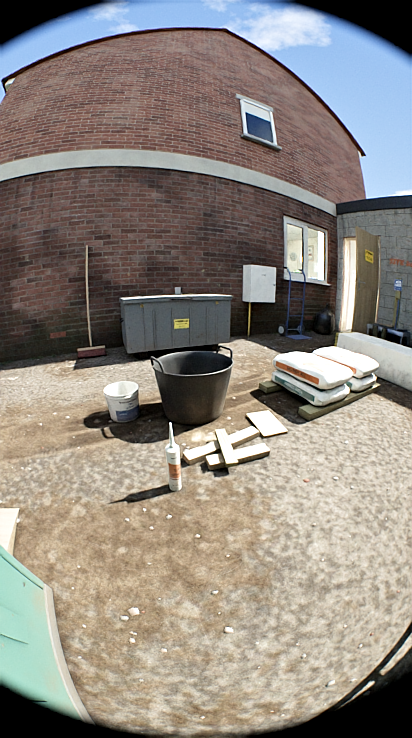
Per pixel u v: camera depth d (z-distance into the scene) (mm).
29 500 685
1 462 848
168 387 1217
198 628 325
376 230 3010
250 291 3268
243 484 873
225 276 3277
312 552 530
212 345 2766
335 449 1028
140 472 938
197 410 1253
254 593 426
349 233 3592
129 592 424
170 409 1293
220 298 2583
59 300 2530
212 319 2641
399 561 370
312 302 4087
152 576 487
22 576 275
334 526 609
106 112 1746
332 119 2866
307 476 880
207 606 395
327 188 3446
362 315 3367
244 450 1033
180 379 1165
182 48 1283
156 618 350
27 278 2272
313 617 305
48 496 731
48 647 142
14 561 283
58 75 970
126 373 2092
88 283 2613
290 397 1618
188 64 1584
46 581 385
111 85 1490
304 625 288
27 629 145
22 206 1911
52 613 274
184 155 2415
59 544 536
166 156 2342
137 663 196
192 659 225
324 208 3533
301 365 1485
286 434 1195
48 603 293
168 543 611
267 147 2760
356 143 3247
